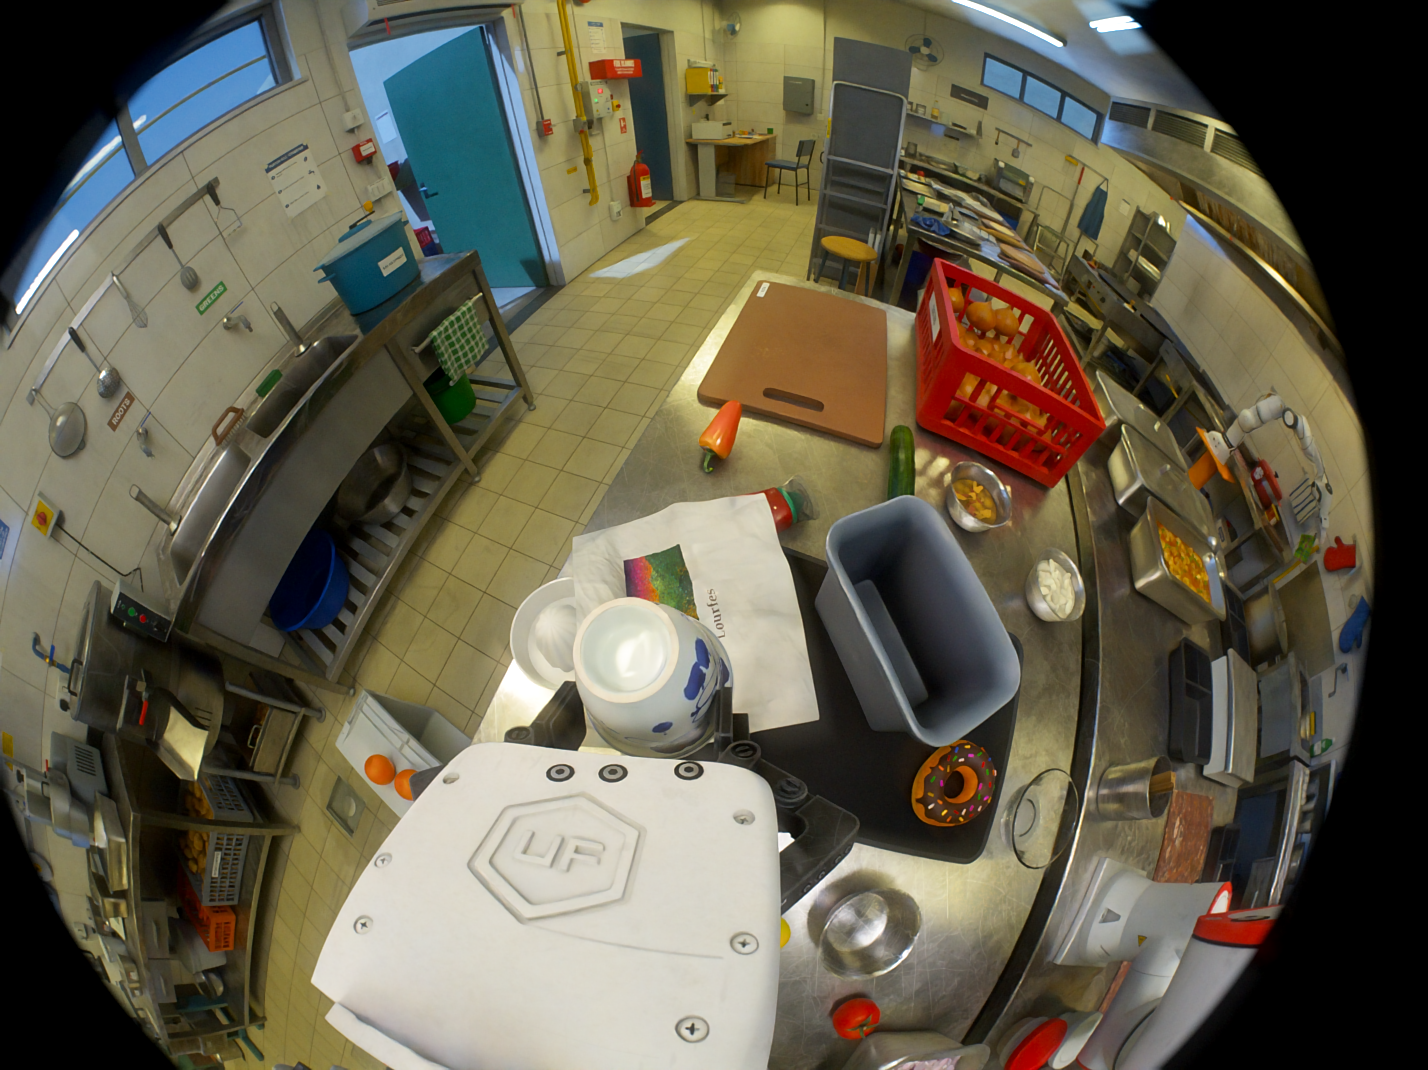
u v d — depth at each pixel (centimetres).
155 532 65.1
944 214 126.1
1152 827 21.8
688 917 5.8
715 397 60.4
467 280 118.5
